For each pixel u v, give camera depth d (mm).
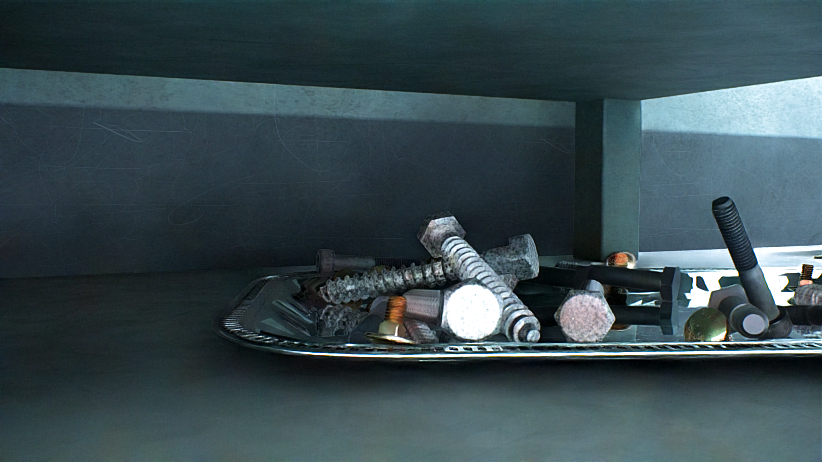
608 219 743
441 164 756
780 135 945
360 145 720
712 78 595
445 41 447
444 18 386
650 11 368
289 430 232
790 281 546
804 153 964
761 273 346
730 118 909
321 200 707
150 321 416
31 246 610
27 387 280
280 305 406
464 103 762
